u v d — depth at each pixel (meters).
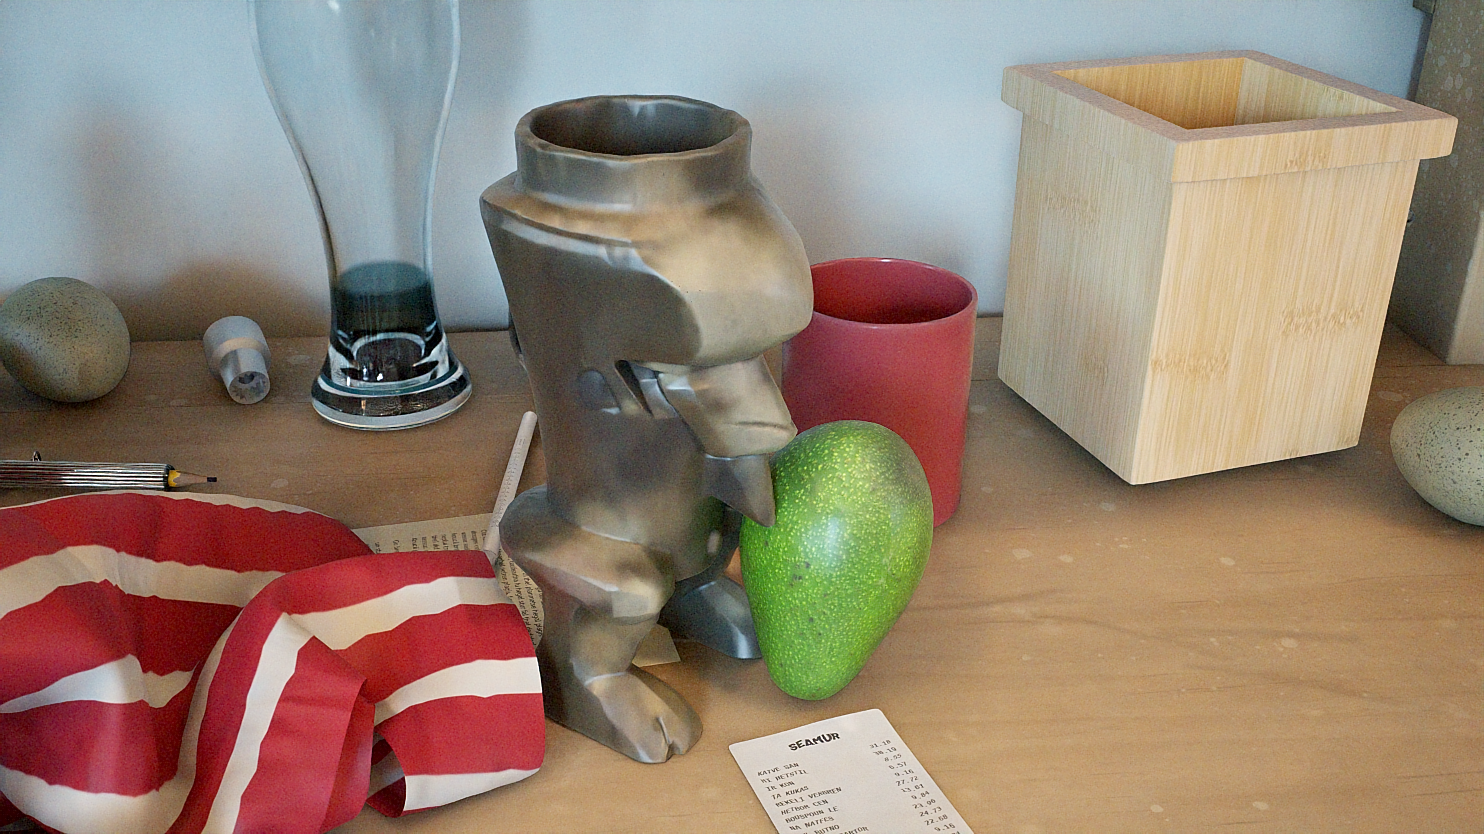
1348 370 0.666
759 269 0.435
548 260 0.433
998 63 0.811
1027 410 0.739
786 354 0.617
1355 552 0.618
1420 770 0.492
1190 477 0.677
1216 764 0.493
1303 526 0.638
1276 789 0.482
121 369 0.715
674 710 0.496
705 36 0.788
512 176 0.467
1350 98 0.652
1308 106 0.678
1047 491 0.663
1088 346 0.669
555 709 0.507
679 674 0.535
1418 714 0.519
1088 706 0.521
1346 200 0.624
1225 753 0.499
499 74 0.785
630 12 0.778
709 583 0.549
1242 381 0.647
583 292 0.435
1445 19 0.788
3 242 0.796
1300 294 0.637
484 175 0.808
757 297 0.434
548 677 0.507
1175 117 0.716
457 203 0.813
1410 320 0.833
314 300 0.829
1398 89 0.842
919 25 0.797
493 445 0.697
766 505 0.483
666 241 0.427
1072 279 0.674
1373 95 0.648
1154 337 0.620
